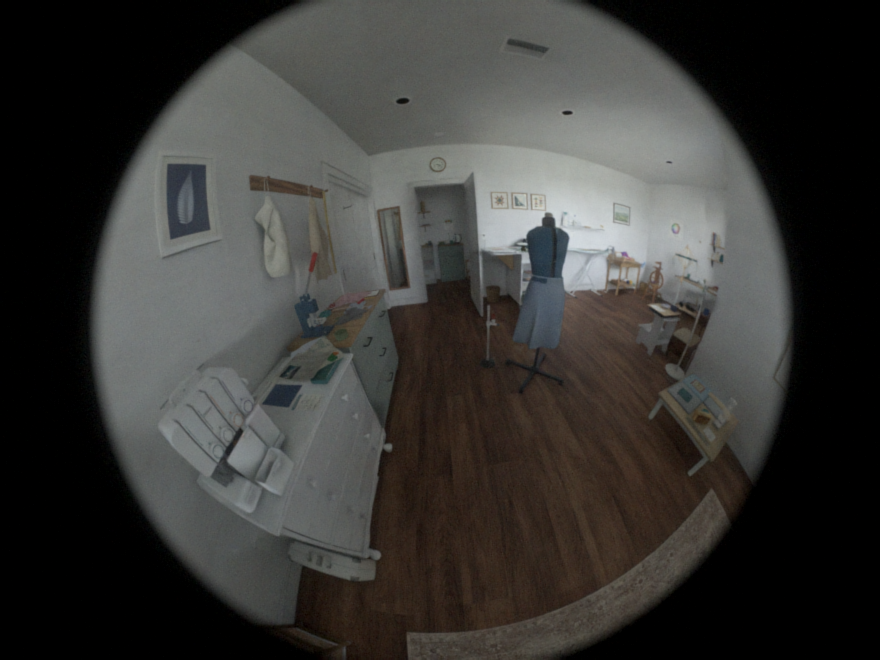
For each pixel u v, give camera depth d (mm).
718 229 1113
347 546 437
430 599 386
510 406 1525
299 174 1018
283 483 330
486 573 503
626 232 3141
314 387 702
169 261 262
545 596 303
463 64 722
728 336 562
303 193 1092
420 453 1237
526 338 1581
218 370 312
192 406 198
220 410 273
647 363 1568
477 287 3083
